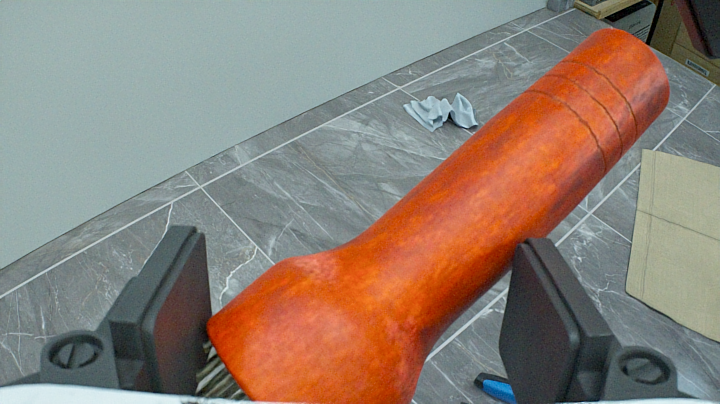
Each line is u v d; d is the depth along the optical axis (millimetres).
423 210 123
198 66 567
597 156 129
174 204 596
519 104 134
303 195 616
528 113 130
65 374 74
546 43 901
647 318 515
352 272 117
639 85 132
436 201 124
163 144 592
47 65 444
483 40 890
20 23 402
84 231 561
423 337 118
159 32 510
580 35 936
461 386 462
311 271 116
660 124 757
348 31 693
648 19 1606
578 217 612
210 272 534
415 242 120
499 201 122
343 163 656
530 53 871
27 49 421
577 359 90
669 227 604
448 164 131
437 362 478
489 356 483
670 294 531
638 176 669
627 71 132
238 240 565
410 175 647
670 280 546
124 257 540
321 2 634
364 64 751
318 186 627
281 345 106
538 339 105
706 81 867
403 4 734
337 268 118
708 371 470
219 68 588
